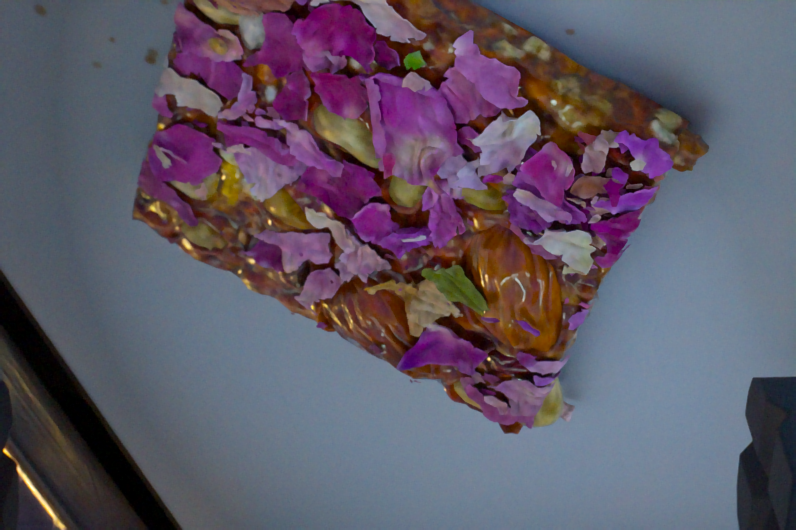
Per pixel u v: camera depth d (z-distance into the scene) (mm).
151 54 208
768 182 187
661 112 183
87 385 261
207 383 250
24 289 250
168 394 255
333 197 201
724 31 176
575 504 237
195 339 244
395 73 186
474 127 187
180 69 196
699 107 184
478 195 191
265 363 241
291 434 250
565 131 182
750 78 179
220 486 266
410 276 206
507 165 187
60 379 328
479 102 183
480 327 207
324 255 208
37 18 211
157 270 236
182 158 204
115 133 220
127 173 225
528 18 184
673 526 233
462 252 200
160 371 252
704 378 211
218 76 194
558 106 180
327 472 254
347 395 239
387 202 198
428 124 187
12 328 330
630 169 181
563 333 203
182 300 239
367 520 258
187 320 241
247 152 199
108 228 234
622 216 184
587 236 188
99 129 221
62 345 256
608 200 181
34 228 240
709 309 203
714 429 217
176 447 264
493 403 214
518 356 205
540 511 241
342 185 199
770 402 147
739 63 178
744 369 208
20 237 242
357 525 260
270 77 192
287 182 202
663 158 179
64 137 225
